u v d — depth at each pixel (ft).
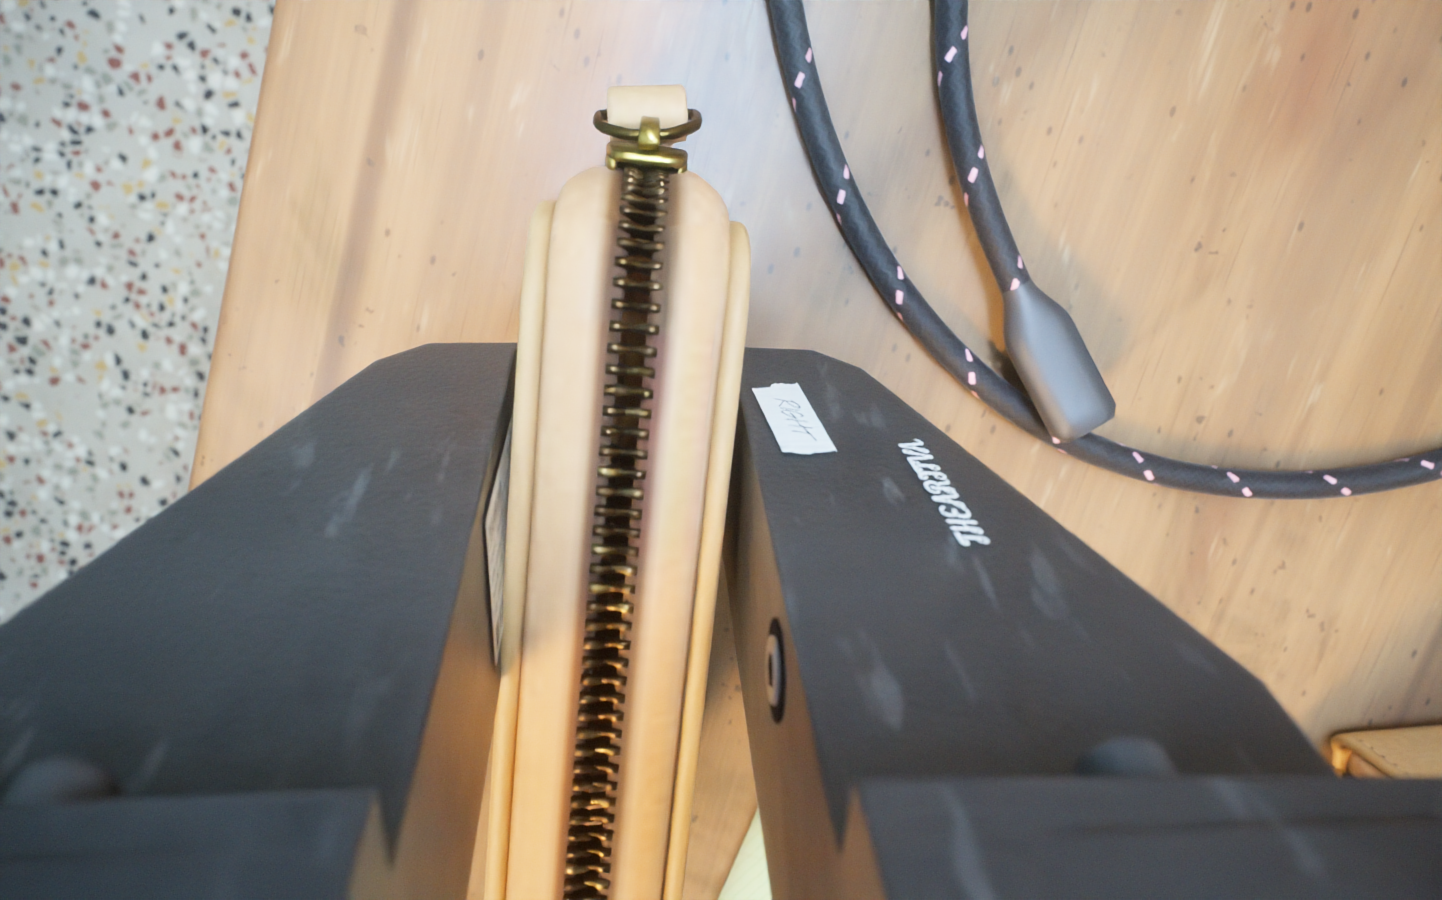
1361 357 0.655
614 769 0.335
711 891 0.708
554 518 0.316
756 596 0.302
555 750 0.334
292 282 0.586
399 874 0.183
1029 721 0.218
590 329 0.301
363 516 0.272
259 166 0.570
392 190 0.578
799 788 0.227
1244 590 0.688
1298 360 0.651
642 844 0.345
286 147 0.568
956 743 0.211
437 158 0.576
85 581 0.243
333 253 0.584
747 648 0.323
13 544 3.539
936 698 0.223
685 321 0.302
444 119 0.572
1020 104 0.597
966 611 0.251
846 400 0.351
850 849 0.176
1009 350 0.601
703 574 0.333
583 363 0.303
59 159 3.256
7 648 0.221
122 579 0.244
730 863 0.704
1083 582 0.265
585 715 0.329
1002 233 0.585
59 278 3.342
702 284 0.303
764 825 0.282
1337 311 0.646
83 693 0.210
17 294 3.343
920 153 0.599
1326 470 0.660
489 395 0.338
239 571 0.249
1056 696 0.226
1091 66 0.596
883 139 0.595
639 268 0.305
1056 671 0.233
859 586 0.257
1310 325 0.646
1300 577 0.689
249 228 0.577
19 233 3.299
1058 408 0.596
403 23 0.558
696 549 0.327
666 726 0.337
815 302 0.615
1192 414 0.654
